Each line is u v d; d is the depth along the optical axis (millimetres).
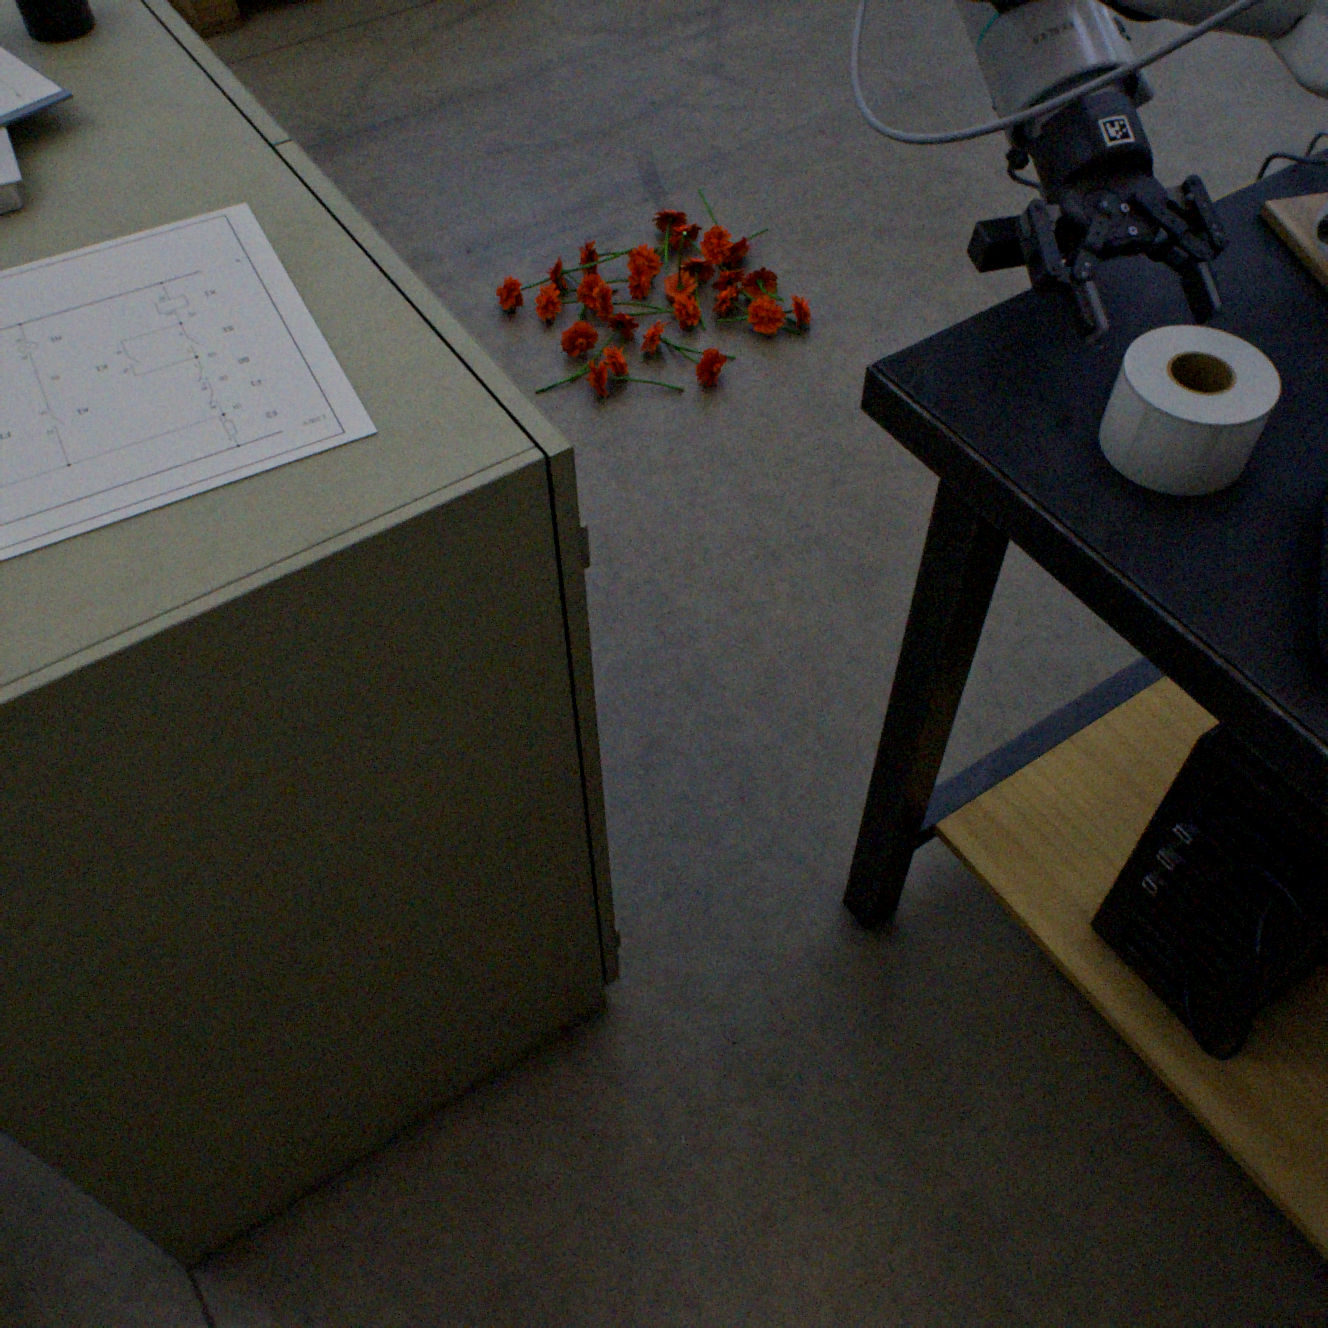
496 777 1036
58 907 835
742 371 2236
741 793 1706
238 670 782
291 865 954
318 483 797
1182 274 900
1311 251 1000
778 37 2962
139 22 1164
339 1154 1368
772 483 2065
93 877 835
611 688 1814
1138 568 815
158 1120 1097
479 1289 1336
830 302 2353
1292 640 779
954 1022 1510
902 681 1217
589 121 2743
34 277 926
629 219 2519
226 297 910
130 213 978
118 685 734
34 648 717
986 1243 1361
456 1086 1427
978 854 1424
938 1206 1384
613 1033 1505
